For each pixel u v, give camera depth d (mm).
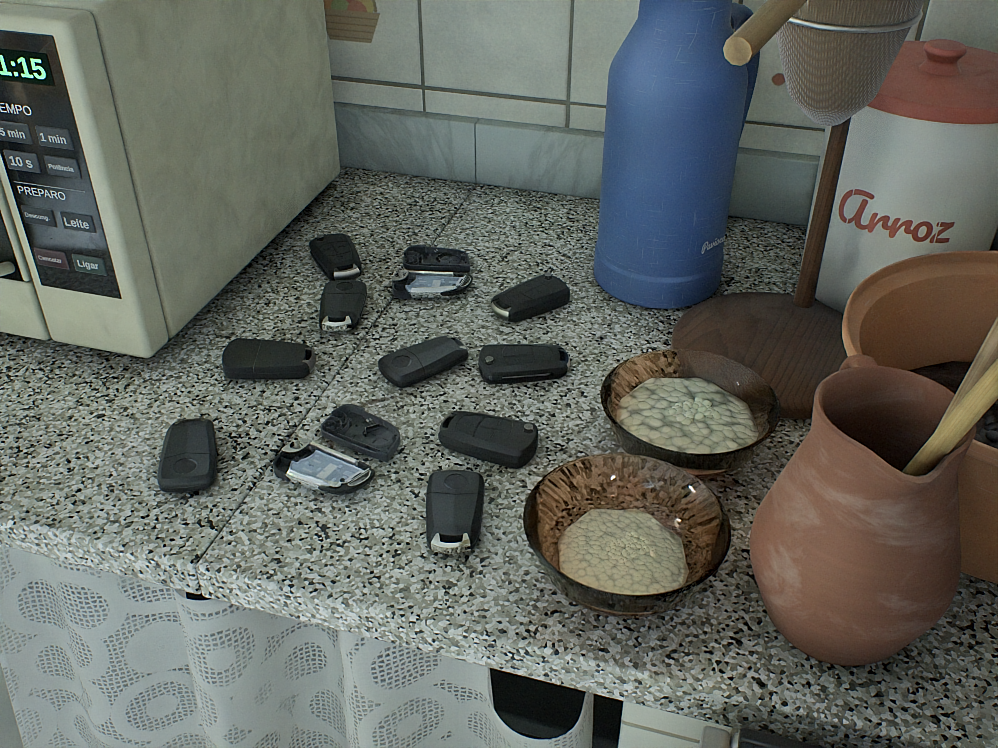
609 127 835
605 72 1011
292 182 984
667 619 605
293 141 971
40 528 671
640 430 697
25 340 854
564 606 614
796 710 554
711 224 853
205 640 950
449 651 614
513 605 615
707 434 689
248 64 867
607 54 1000
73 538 665
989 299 726
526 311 873
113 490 700
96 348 812
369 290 920
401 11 1037
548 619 606
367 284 929
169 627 822
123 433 751
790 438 745
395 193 1086
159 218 779
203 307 897
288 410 774
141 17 716
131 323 783
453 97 1075
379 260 966
